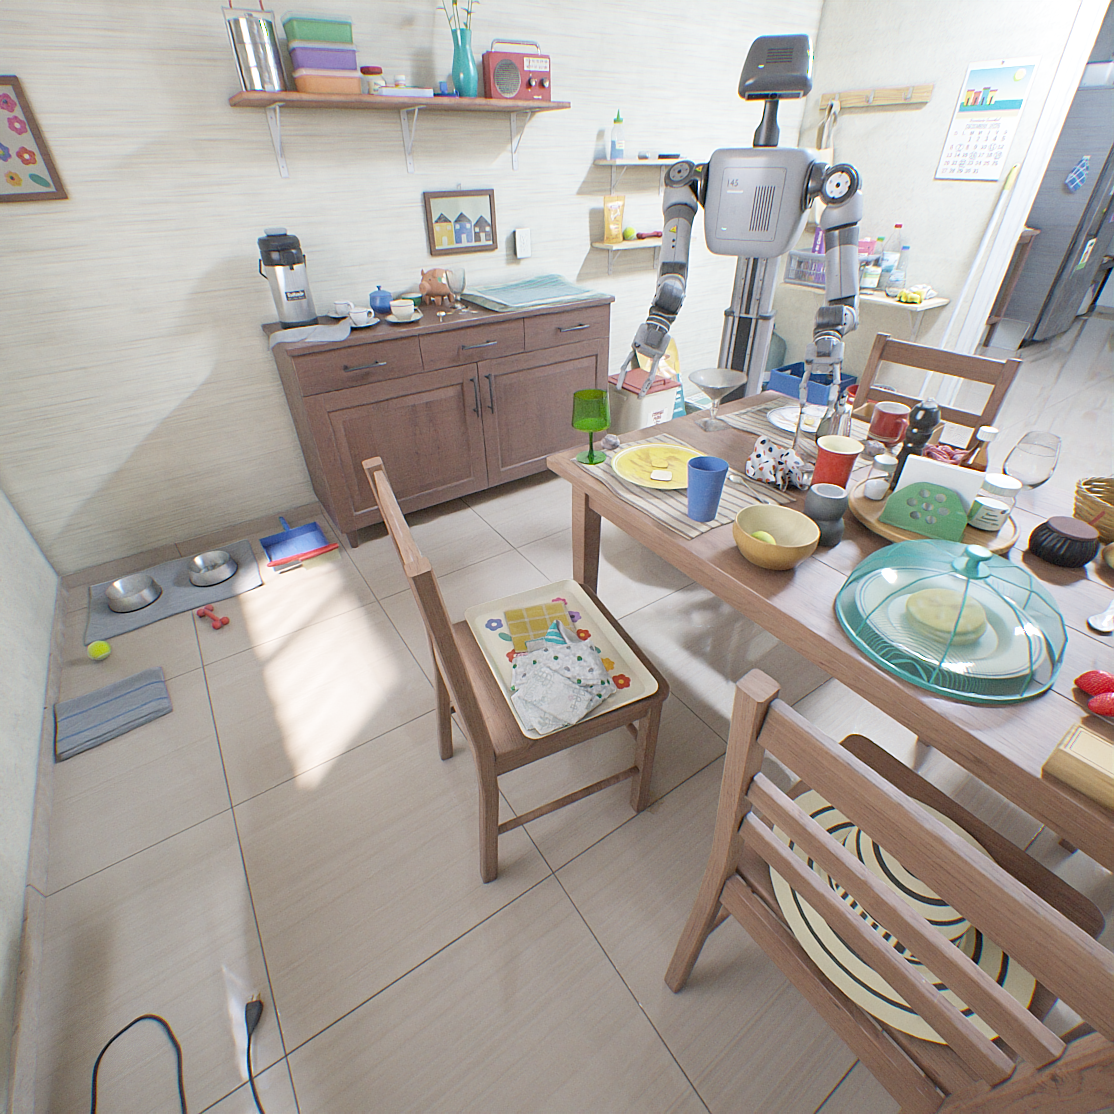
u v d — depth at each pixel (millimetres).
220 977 1130
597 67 2376
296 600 2123
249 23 1601
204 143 1808
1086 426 3382
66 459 2006
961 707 739
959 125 2544
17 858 1228
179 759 1557
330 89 1773
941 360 1628
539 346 2385
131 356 1970
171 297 1954
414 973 1135
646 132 2642
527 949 1168
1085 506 1056
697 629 1961
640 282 3040
